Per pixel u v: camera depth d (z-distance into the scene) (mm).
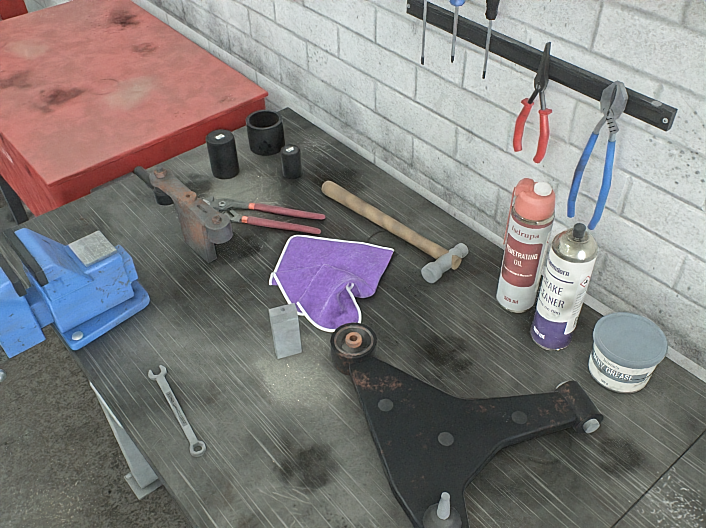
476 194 1313
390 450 944
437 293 1201
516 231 1057
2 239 1332
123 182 1452
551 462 966
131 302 1182
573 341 1118
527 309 1164
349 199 1354
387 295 1201
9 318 1043
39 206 1683
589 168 1076
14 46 1868
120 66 1780
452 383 1065
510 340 1123
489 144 1223
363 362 1052
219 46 1850
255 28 1662
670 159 962
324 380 1075
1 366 2235
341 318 1161
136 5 2039
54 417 2091
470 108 1218
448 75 1222
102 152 1508
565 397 997
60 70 1771
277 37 1604
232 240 1314
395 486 906
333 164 1480
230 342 1134
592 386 1055
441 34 1190
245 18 1677
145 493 1900
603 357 1019
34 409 2114
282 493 942
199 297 1209
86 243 1139
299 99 1656
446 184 1369
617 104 958
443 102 1265
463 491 902
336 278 1208
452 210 1393
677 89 907
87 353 1126
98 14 2000
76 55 1827
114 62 1796
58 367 2226
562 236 985
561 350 1106
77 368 2221
